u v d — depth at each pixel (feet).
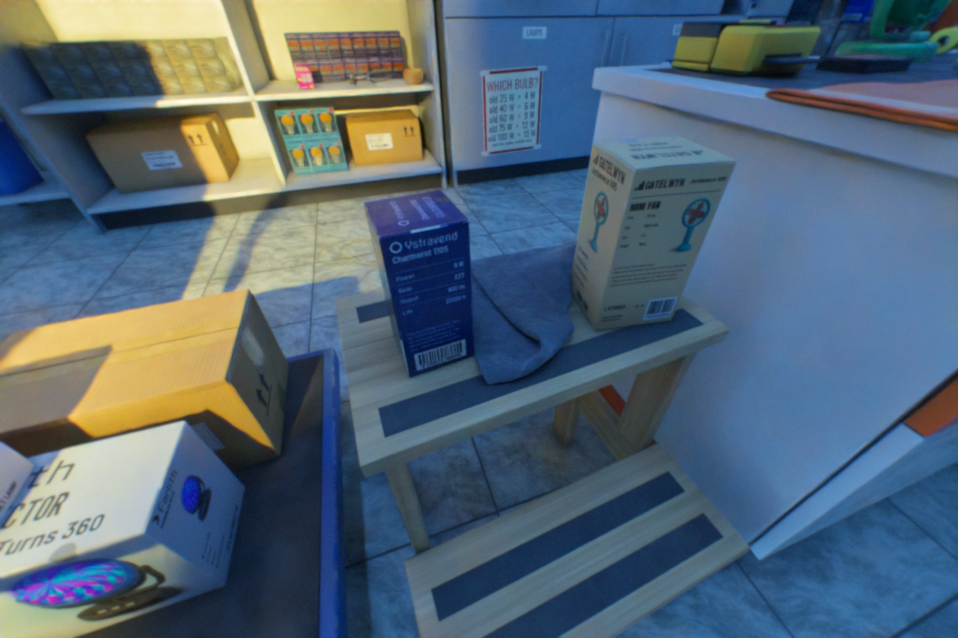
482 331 1.150
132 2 4.891
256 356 1.762
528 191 5.990
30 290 3.888
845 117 0.974
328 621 1.296
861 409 1.134
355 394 0.976
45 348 1.555
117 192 5.169
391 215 0.824
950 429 1.087
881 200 0.989
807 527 1.464
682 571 1.255
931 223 0.909
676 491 1.466
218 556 1.369
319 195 5.629
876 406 1.095
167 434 1.295
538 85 5.533
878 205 0.996
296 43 5.191
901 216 0.958
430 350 0.989
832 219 1.103
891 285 1.005
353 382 1.009
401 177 5.870
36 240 4.795
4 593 1.019
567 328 1.106
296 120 5.215
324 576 1.401
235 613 1.309
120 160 4.907
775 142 1.208
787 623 1.691
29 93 4.237
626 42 5.442
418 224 0.786
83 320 1.700
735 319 1.487
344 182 5.513
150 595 1.253
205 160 5.237
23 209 5.613
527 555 1.296
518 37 5.072
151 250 4.551
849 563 1.874
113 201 4.906
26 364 1.481
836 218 1.093
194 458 1.347
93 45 4.280
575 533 1.350
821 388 1.231
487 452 2.376
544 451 2.378
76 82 4.415
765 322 1.369
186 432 1.331
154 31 5.111
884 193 0.980
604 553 1.300
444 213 0.830
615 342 1.120
